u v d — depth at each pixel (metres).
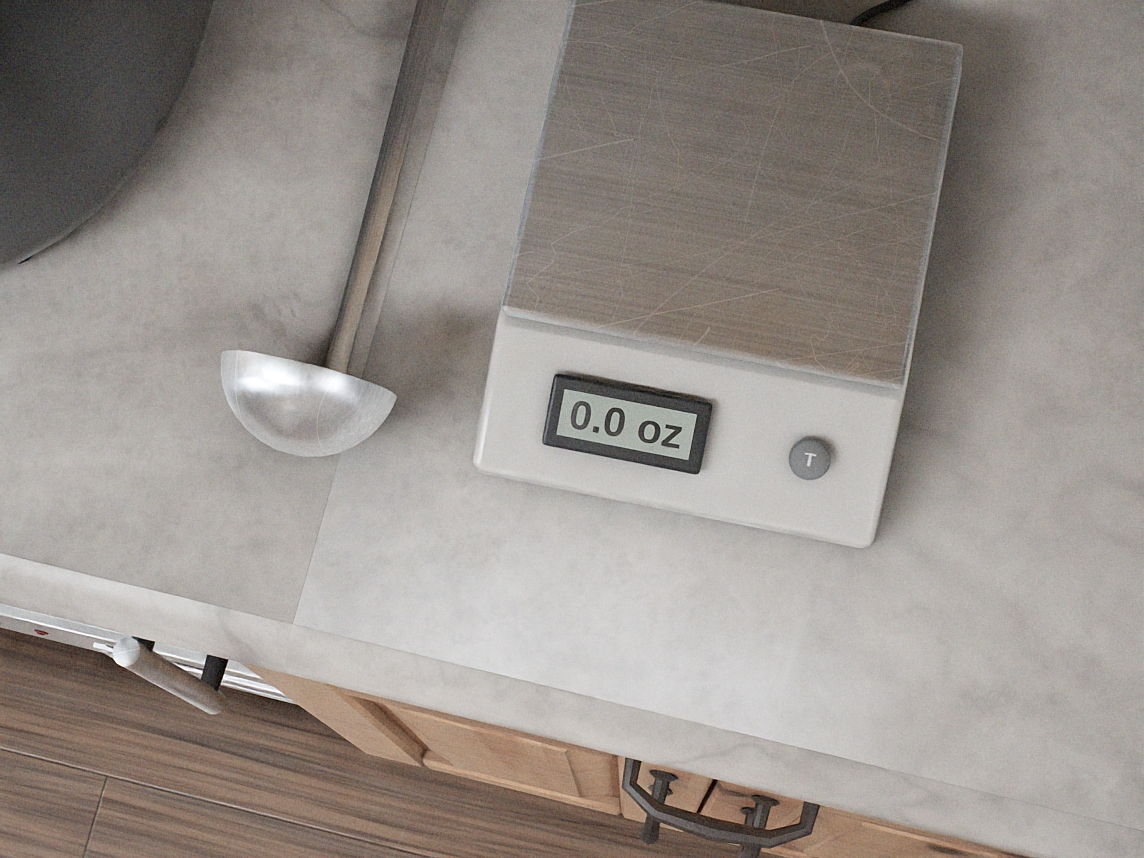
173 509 0.876
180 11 0.863
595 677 0.850
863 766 0.837
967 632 0.849
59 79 0.785
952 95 0.857
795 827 0.964
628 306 0.838
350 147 0.915
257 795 1.752
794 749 0.840
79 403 0.889
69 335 0.898
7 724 1.776
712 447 0.845
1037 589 0.852
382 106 0.920
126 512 0.876
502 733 1.156
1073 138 0.903
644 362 0.844
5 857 1.747
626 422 0.840
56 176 0.839
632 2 0.873
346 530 0.870
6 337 0.899
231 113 0.922
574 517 0.868
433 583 0.863
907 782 0.835
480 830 1.737
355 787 1.751
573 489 0.858
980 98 0.909
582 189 0.852
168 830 1.747
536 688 0.851
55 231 0.876
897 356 0.828
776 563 0.859
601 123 0.860
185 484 0.878
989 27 0.918
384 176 0.900
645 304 0.838
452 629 0.858
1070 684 0.842
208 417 0.886
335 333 0.889
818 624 0.852
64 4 0.755
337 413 0.817
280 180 0.912
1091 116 0.905
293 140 0.917
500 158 0.911
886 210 0.845
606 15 0.872
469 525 0.869
